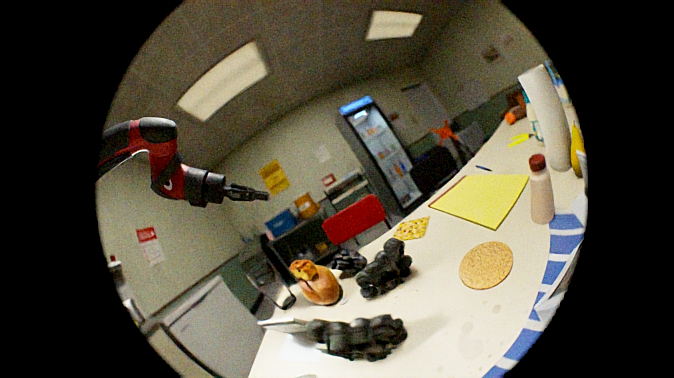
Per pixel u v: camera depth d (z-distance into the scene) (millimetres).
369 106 2081
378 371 89
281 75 1611
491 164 371
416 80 2846
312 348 169
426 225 374
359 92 2710
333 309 270
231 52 785
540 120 87
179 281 761
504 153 342
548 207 67
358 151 2375
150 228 657
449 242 259
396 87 2788
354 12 956
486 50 980
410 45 1966
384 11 983
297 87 2065
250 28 665
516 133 345
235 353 481
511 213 168
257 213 2518
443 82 2591
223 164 2457
